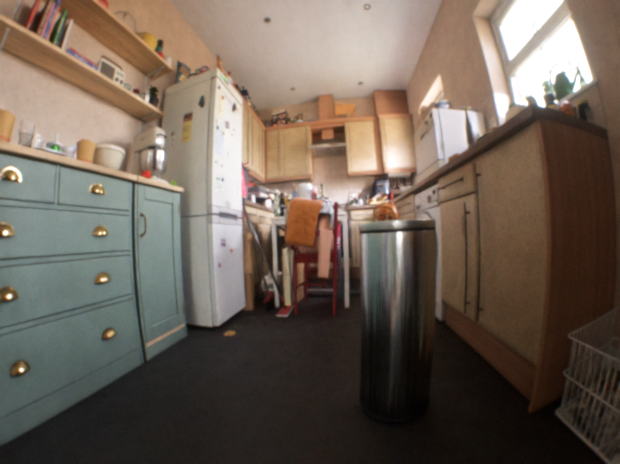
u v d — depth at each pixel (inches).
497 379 29.52
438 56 86.33
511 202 27.82
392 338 28.14
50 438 13.71
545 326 19.44
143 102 52.65
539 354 19.85
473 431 21.63
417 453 21.59
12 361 12.41
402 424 27.17
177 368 42.95
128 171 57.10
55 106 29.49
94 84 37.50
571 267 18.50
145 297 45.71
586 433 9.60
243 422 29.88
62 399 20.25
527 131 22.13
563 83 24.43
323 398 35.75
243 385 39.61
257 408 33.35
